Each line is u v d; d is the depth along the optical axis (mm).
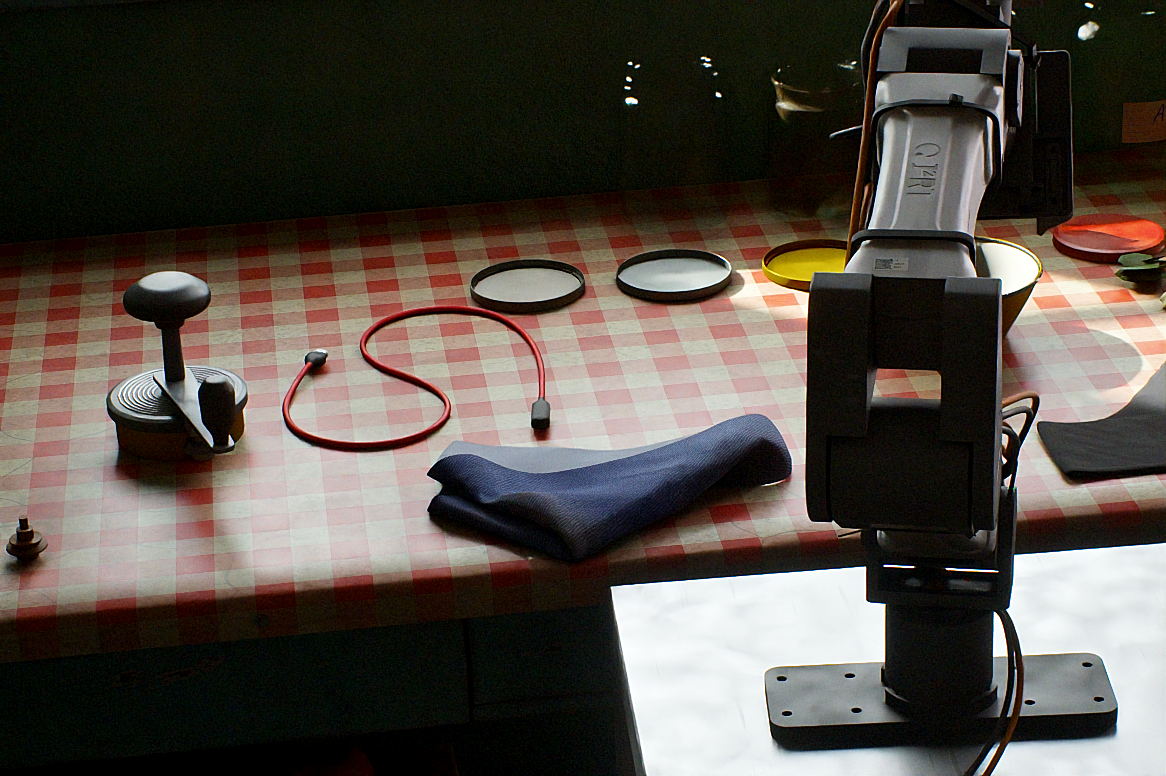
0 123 2445
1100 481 1962
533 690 1977
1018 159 1728
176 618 1863
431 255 2386
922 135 1498
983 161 1522
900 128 1508
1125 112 2382
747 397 2108
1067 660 1743
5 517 1982
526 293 2297
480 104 2490
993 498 1404
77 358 2224
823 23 2500
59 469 2047
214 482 2018
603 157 2523
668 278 2313
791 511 1941
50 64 2430
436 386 2138
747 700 1736
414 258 2381
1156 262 2271
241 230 2456
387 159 2500
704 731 1706
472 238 2416
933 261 1414
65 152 2462
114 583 1889
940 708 1684
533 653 1965
